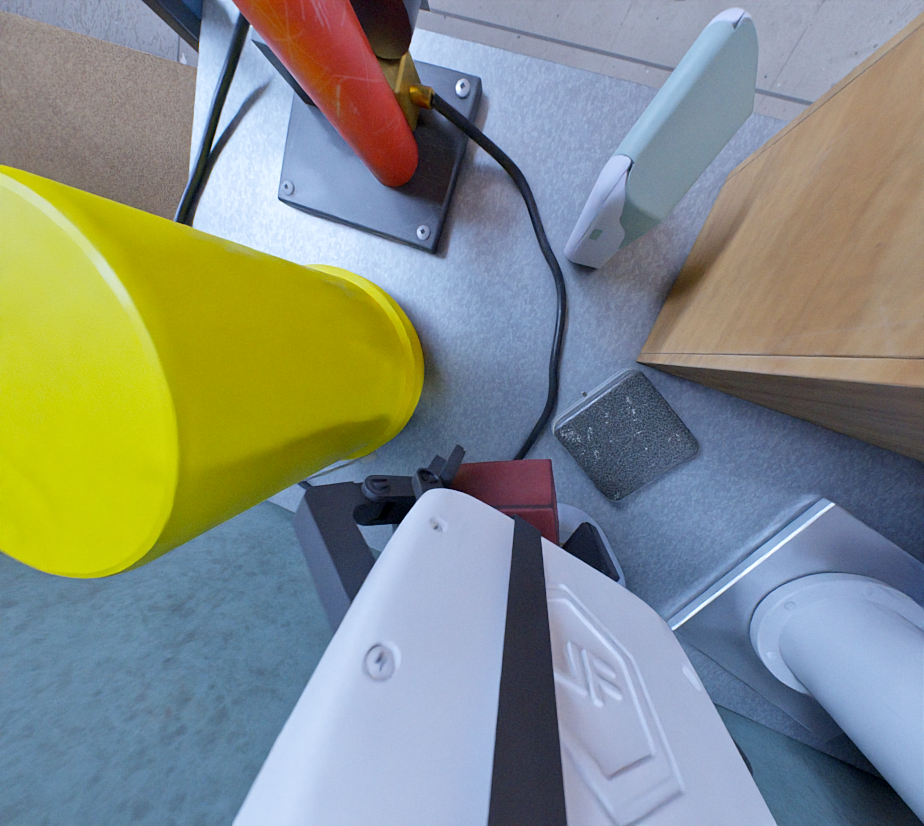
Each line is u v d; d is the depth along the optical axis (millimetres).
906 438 146
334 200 247
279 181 264
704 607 262
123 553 99
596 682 58
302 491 329
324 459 171
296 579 276
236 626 226
